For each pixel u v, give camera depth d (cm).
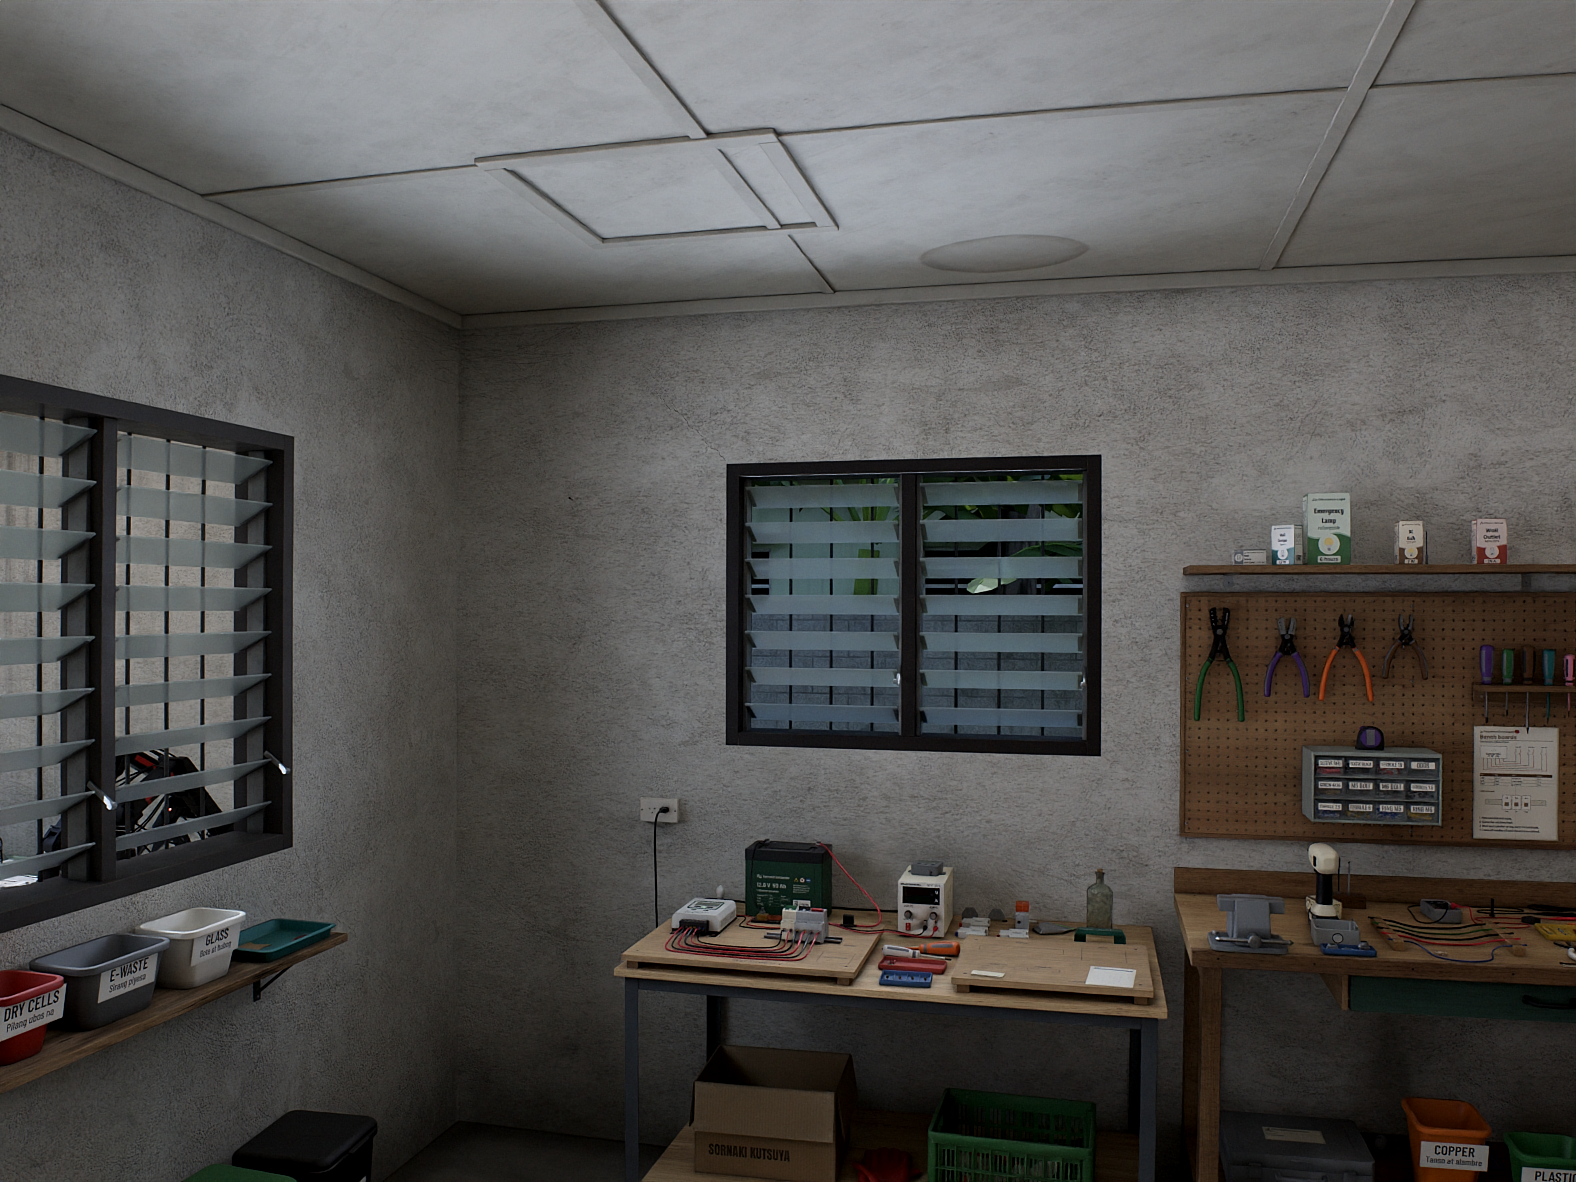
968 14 189.8
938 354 355.3
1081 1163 290.1
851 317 361.7
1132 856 340.9
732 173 259.9
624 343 379.3
